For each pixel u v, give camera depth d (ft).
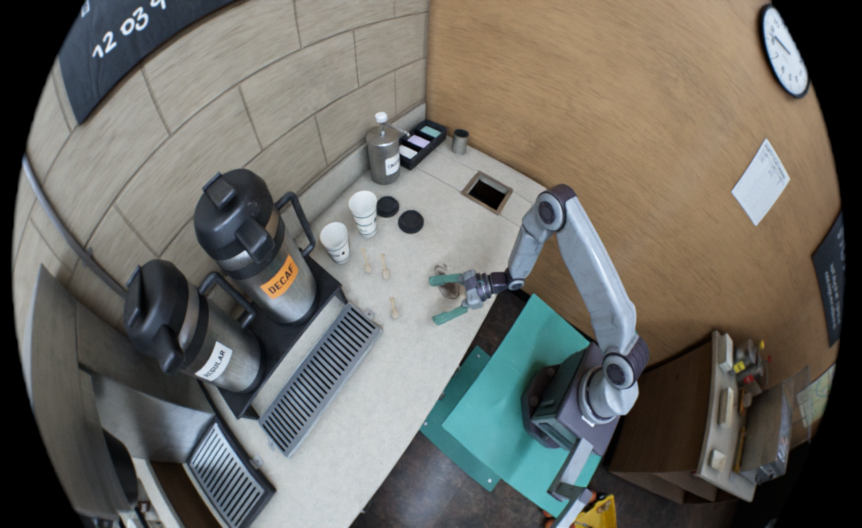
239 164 1.796
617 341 1.164
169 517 0.764
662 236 2.673
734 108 0.984
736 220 1.590
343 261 2.687
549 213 1.328
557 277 4.652
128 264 1.056
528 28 2.181
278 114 1.898
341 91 2.385
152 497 0.781
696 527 2.069
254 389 1.672
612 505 3.162
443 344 2.364
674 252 2.637
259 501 1.399
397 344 2.340
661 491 2.989
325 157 2.724
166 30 0.578
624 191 2.760
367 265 2.615
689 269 2.550
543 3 1.852
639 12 1.240
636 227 2.925
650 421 3.254
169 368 0.715
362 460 1.813
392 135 2.920
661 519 2.780
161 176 1.143
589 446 1.347
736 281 1.893
